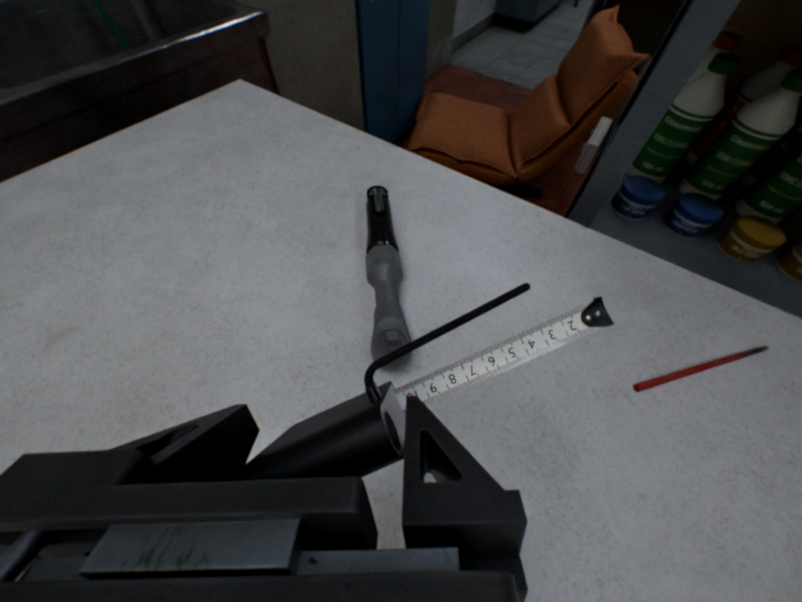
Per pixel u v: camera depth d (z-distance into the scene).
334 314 0.348
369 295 0.364
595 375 0.324
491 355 0.151
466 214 0.445
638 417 0.303
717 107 0.488
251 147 0.506
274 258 0.386
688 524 0.258
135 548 0.063
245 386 0.301
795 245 0.483
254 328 0.334
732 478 0.278
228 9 0.871
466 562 0.091
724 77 0.471
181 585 0.055
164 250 0.385
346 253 0.396
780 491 0.274
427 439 0.110
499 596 0.051
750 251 0.484
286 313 0.346
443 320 0.350
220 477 0.108
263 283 0.365
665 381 0.317
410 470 0.096
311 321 0.342
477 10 3.057
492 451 0.280
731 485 0.275
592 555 0.244
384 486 0.262
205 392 0.296
